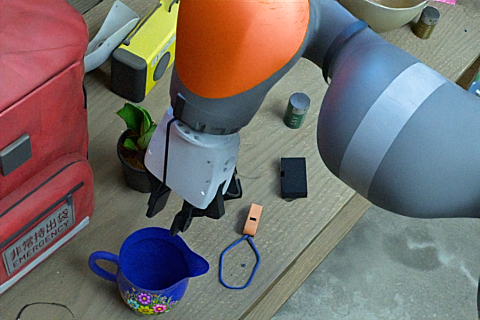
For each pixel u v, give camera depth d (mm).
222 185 963
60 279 1128
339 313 2036
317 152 1315
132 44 1265
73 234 1100
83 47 883
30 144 890
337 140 700
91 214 1111
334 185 1285
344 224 1976
